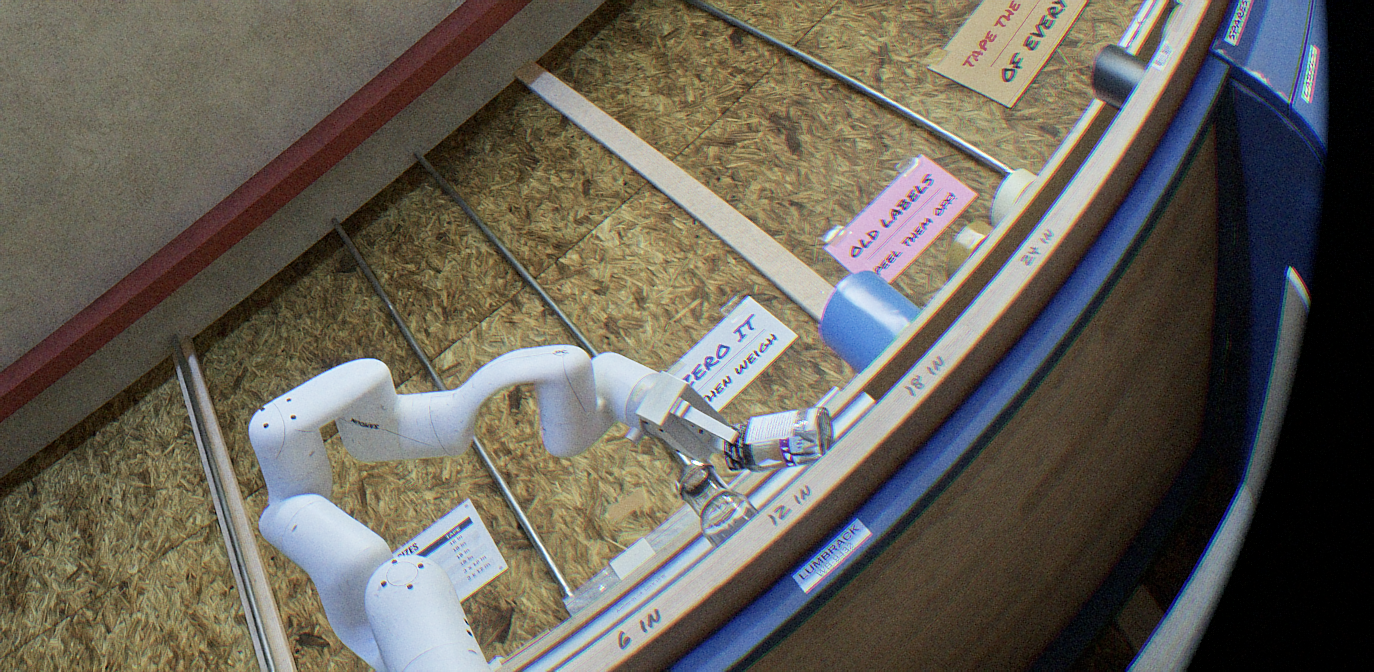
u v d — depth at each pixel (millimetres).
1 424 3354
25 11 2986
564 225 2519
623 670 767
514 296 2466
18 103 3059
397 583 1139
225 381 3019
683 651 769
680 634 762
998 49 1796
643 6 2913
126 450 3082
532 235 2578
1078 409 756
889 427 726
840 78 2113
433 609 1094
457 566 1985
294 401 1419
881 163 1893
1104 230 684
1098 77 1026
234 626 2271
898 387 744
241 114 3106
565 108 2816
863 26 2187
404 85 2970
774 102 2263
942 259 1620
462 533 2042
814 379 1686
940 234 1659
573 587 1758
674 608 766
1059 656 866
